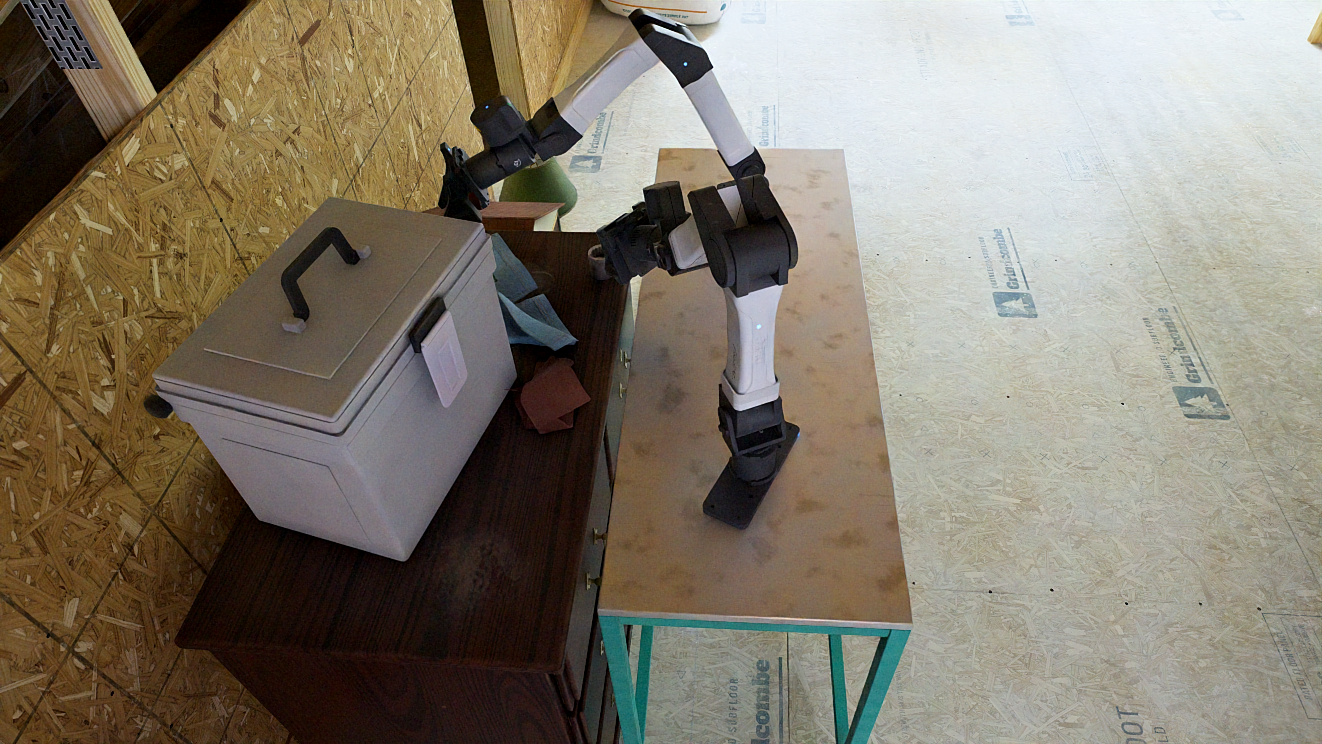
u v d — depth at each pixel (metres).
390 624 1.036
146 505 1.156
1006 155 3.156
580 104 1.353
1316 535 1.995
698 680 1.805
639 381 1.344
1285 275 2.636
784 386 1.325
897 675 1.797
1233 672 1.776
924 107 3.419
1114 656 1.809
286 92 1.471
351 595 1.066
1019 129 3.279
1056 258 2.732
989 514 2.068
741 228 0.950
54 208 0.983
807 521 1.151
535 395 1.245
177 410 0.967
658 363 1.370
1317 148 3.115
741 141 1.495
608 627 1.104
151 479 1.164
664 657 1.843
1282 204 2.888
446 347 1.039
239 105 1.335
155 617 1.183
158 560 1.185
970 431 2.250
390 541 1.060
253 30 1.366
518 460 1.206
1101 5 4.013
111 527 1.092
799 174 1.732
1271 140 3.163
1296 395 2.296
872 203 2.976
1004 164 3.116
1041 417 2.274
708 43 3.883
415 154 2.060
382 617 1.043
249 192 1.371
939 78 3.580
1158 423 2.246
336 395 0.900
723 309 1.455
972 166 3.114
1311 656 1.794
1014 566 1.967
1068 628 1.857
